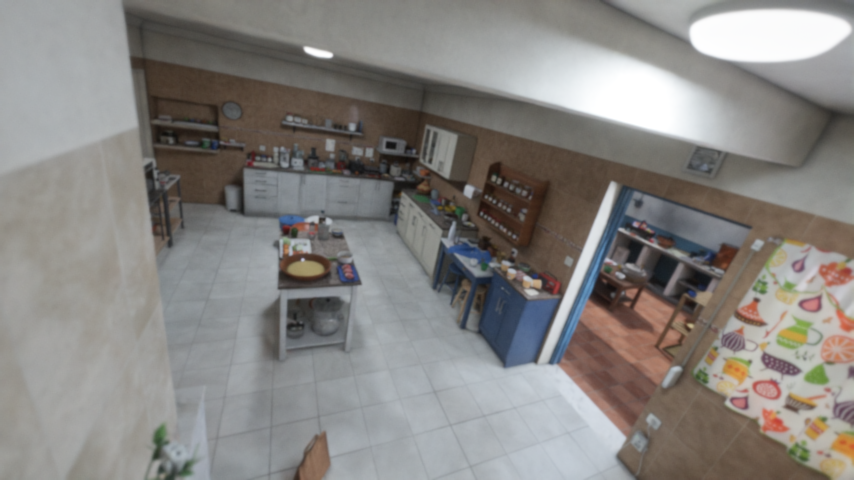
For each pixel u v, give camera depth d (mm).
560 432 2719
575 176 3035
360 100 5941
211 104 5122
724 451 1979
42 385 376
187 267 3857
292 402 2511
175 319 3067
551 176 3306
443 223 4431
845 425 1513
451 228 4158
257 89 5273
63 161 404
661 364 3859
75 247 432
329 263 2875
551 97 936
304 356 2952
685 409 2175
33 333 361
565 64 909
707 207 2088
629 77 1016
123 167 558
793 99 1420
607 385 3351
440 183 5611
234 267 4042
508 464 2381
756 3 695
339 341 3039
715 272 5028
